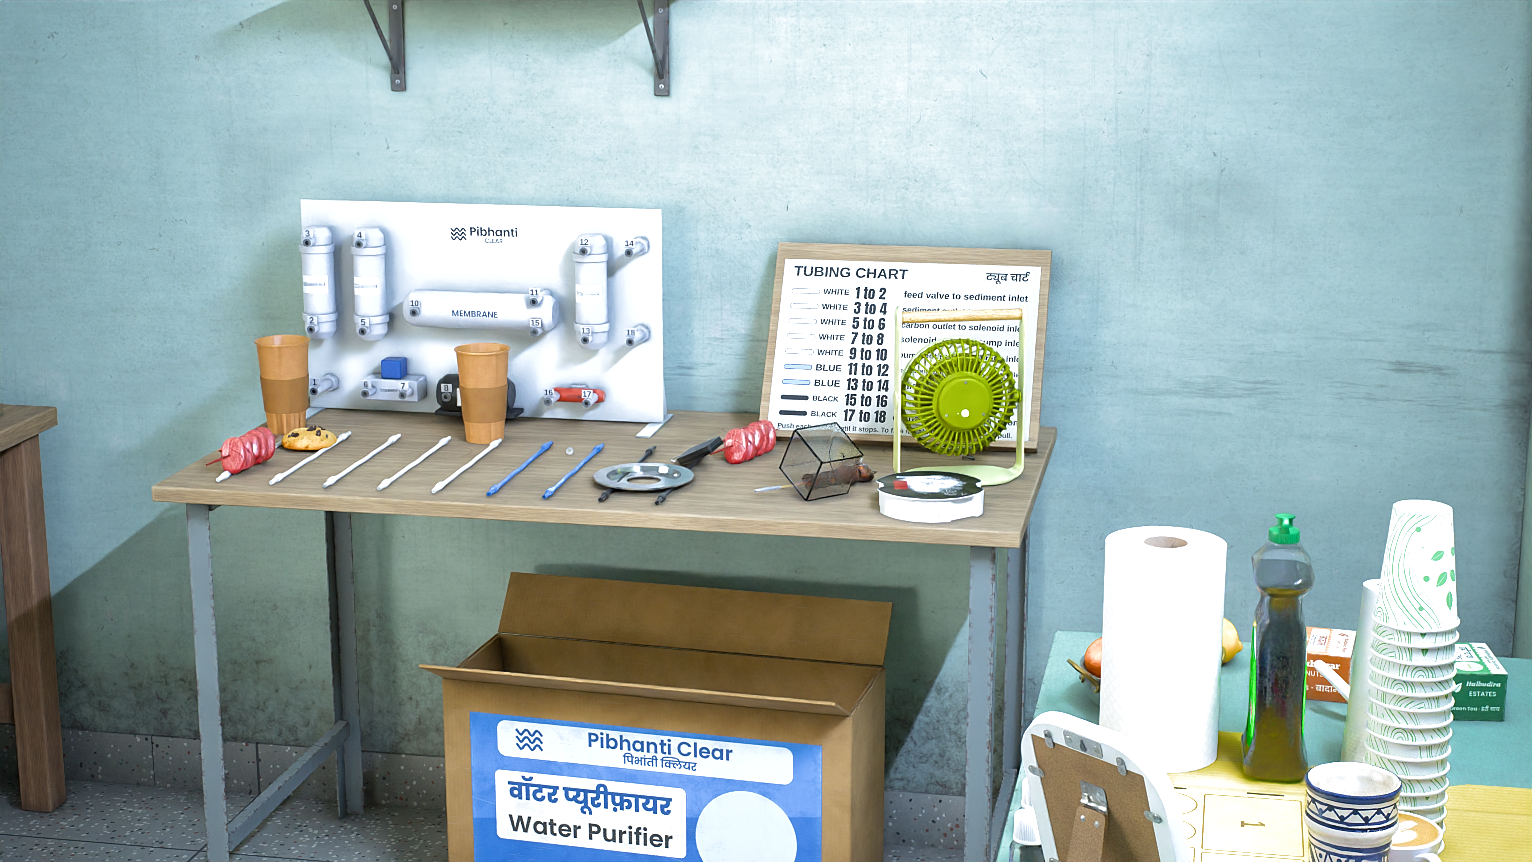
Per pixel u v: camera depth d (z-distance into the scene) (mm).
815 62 3881
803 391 3825
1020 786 2424
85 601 4379
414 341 3981
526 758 3815
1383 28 3695
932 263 3858
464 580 4219
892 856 4118
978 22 3814
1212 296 3844
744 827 3740
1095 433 3934
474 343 3838
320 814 4301
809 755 3682
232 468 3601
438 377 3988
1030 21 3797
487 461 3697
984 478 3567
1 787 4427
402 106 4036
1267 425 3875
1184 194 3814
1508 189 3714
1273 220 3796
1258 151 3775
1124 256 3857
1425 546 2175
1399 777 2220
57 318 4256
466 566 4212
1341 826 1996
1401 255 3771
